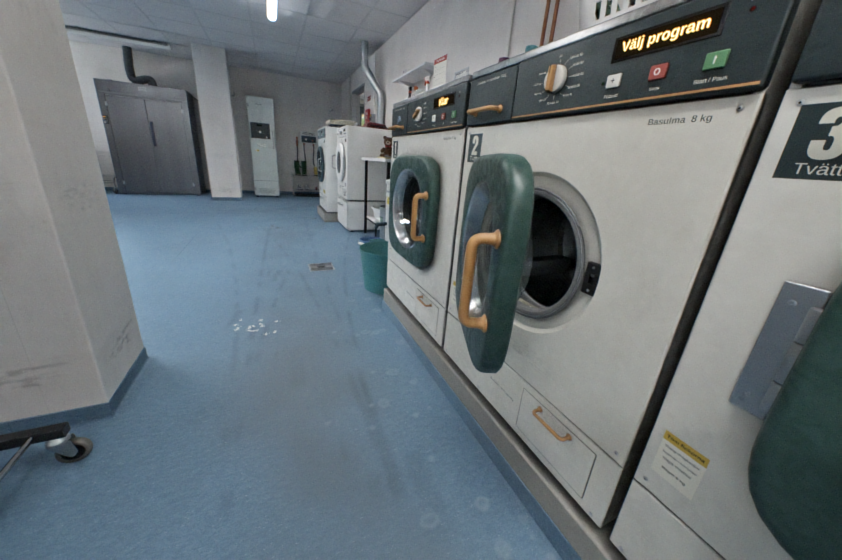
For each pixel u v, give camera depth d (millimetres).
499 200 556
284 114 6542
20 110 755
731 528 461
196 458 926
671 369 555
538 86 719
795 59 406
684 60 466
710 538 485
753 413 427
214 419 1063
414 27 3365
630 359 578
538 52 717
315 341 1549
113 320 1096
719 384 462
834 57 344
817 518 351
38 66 827
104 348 1028
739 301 435
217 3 3412
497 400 958
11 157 769
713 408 470
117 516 769
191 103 5714
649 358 548
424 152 1293
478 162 769
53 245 851
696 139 466
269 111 5885
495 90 855
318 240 3393
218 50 4891
